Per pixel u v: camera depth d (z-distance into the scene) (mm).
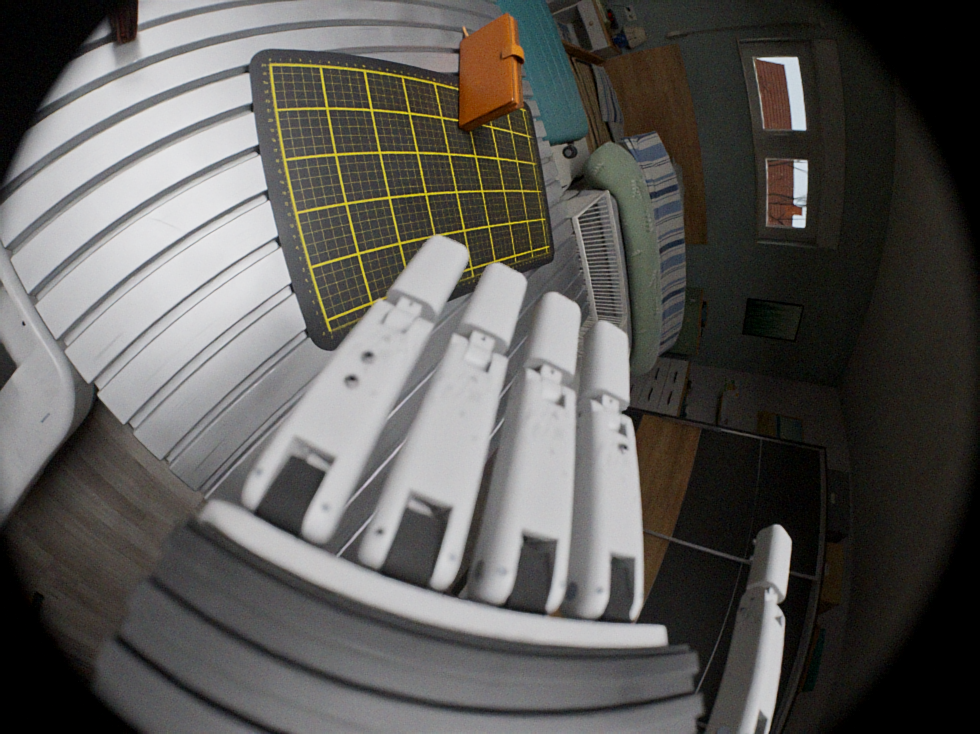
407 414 346
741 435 1830
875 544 867
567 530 50
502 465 60
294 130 192
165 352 157
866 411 1444
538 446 60
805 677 578
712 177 1983
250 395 214
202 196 156
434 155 308
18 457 153
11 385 149
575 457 73
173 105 113
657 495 1807
